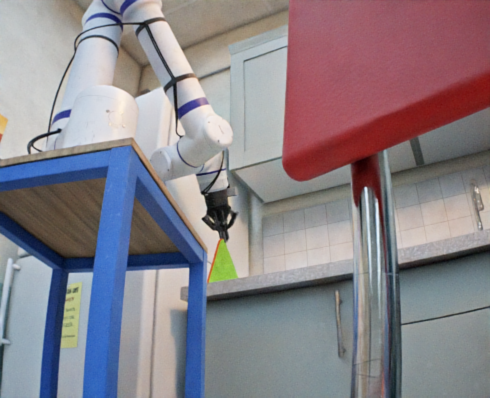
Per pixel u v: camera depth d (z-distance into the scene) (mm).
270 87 1941
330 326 1116
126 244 604
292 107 193
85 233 939
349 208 1870
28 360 1372
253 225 2072
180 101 1214
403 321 1031
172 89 1219
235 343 1220
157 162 1292
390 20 177
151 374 1204
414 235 1682
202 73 2726
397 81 156
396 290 140
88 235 949
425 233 1663
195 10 2643
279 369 1128
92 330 527
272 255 1948
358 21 193
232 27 2774
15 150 1926
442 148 1672
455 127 1547
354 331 135
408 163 1776
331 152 167
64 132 949
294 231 1948
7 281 1519
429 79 145
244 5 2611
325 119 174
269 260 1945
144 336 1207
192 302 956
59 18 2351
